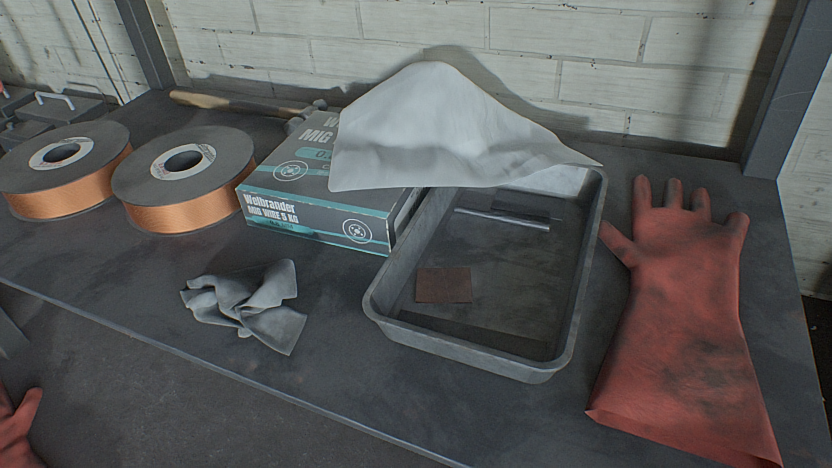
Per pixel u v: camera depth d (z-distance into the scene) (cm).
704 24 67.1
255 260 63.6
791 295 51.5
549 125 85.2
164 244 67.7
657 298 50.5
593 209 59.9
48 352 89.4
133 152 76.9
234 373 50.8
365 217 59.1
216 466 70.6
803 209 75.5
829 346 75.8
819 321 79.4
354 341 52.5
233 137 77.6
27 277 65.0
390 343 51.9
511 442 42.7
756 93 69.2
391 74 92.4
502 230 63.2
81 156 77.4
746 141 73.4
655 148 79.7
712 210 62.7
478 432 43.7
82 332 92.3
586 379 46.5
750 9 64.0
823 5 53.6
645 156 72.9
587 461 40.8
